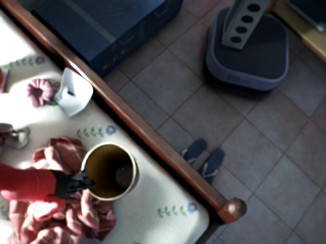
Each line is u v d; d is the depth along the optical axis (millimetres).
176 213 1301
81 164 1258
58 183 811
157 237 1261
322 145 2054
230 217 1262
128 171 1081
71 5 1799
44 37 1434
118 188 1057
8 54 1439
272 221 1856
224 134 1998
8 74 1409
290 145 2026
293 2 2007
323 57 1998
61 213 1166
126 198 1298
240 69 1856
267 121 2061
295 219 1874
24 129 1339
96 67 1825
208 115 2027
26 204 1210
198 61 2143
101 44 1739
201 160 1929
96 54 1716
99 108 1424
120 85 2024
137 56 2103
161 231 1271
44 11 1769
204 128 1996
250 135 2016
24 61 1438
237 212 1216
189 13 2262
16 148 1308
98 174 1021
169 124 1978
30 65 1435
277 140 2027
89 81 1385
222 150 1947
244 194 1891
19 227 1142
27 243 1125
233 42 1838
